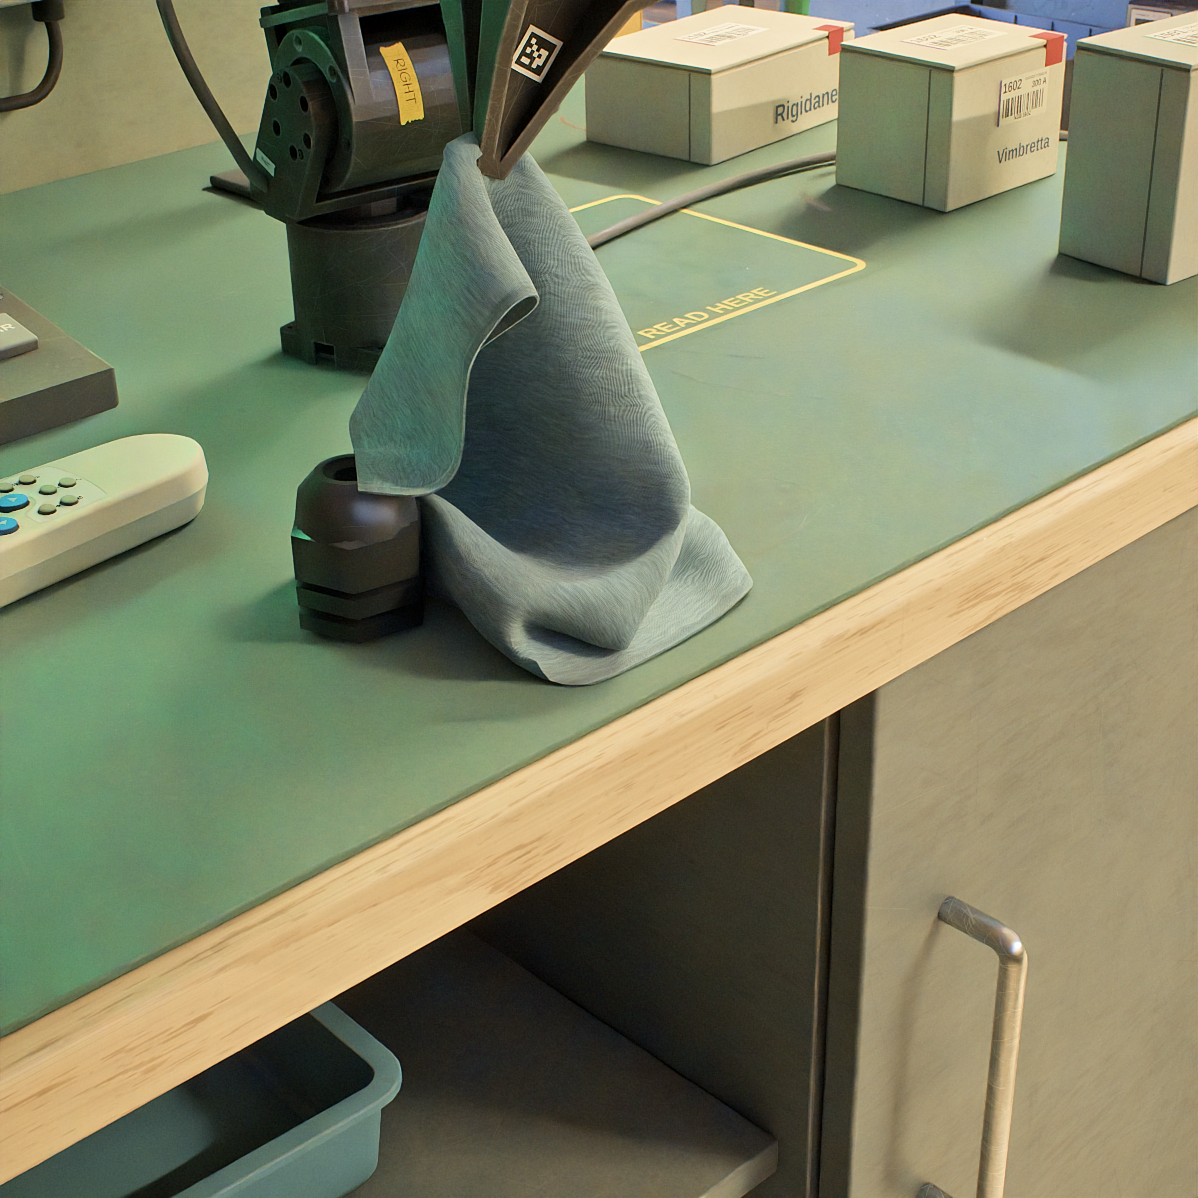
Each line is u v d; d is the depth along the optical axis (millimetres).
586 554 596
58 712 561
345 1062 740
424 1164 749
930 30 976
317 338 781
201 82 715
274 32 739
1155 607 752
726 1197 744
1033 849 749
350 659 584
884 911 687
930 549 639
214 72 1089
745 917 724
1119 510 693
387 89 712
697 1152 752
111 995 456
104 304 858
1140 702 770
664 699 566
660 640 587
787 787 681
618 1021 811
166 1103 775
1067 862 773
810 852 684
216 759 538
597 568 585
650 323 822
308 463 707
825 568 628
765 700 583
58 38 992
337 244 757
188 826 510
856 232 922
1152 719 783
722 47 1038
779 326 817
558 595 564
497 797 525
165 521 653
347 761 536
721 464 699
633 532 590
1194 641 786
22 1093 437
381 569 581
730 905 728
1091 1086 865
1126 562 724
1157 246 847
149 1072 461
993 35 963
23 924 475
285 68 717
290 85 717
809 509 666
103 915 478
